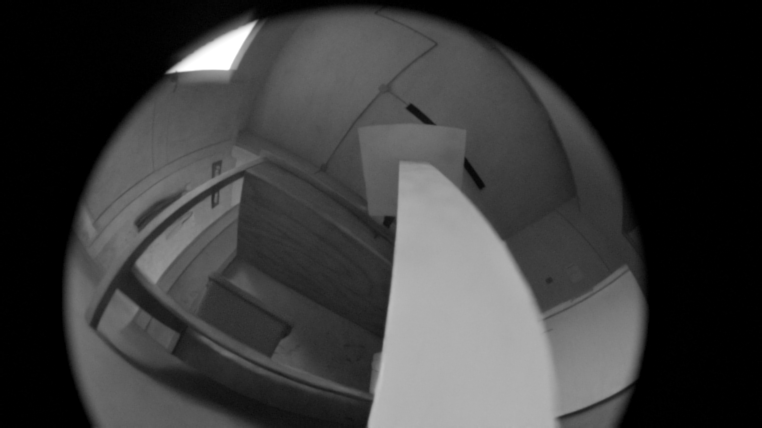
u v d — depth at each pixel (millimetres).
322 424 680
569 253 921
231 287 429
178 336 508
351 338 1189
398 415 52
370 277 775
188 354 545
